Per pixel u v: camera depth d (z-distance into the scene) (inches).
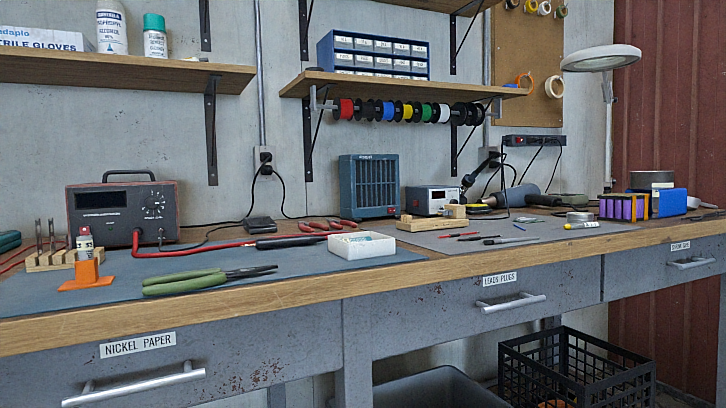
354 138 55.21
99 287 21.39
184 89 44.32
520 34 65.72
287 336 23.60
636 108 74.51
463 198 54.03
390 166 47.33
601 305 79.86
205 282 20.61
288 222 47.58
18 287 21.80
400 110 48.34
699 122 65.73
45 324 17.47
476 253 27.87
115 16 38.08
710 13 63.61
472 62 63.06
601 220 42.31
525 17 65.98
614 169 78.88
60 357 18.94
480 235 34.49
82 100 41.90
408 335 27.21
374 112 46.31
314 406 54.87
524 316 31.78
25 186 40.28
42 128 40.61
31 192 40.51
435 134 60.84
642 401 48.13
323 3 52.30
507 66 64.91
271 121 50.31
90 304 18.65
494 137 65.80
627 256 36.99
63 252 26.55
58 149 41.26
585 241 32.25
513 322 31.30
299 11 50.86
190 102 46.26
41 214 40.95
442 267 26.36
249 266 25.29
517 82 63.09
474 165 64.35
